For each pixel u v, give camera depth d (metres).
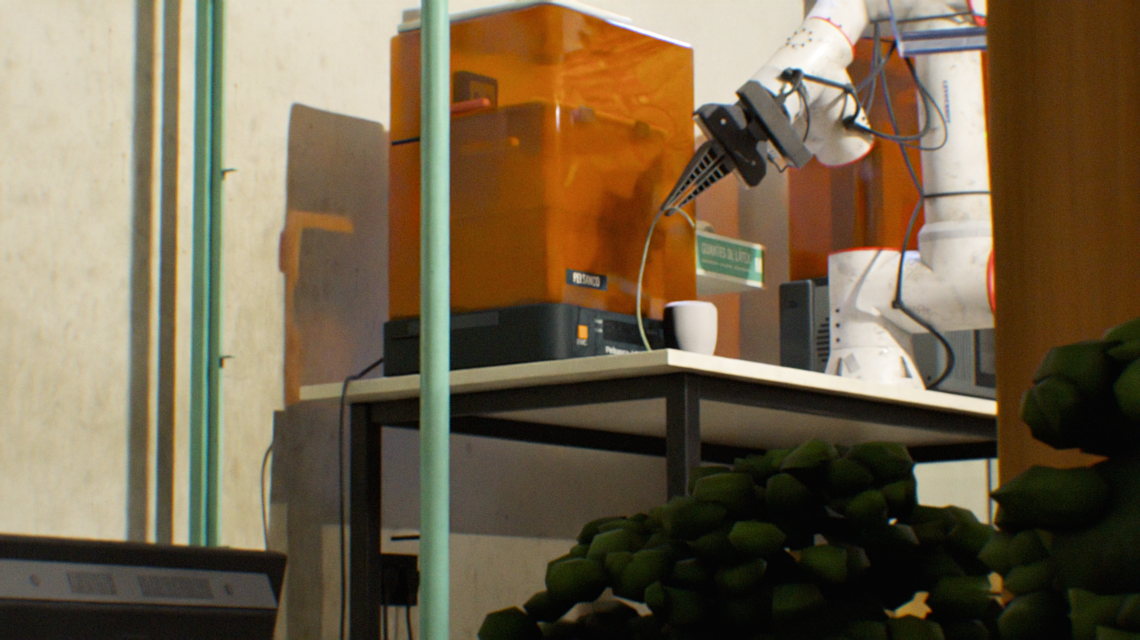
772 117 3.506
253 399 3.749
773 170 4.784
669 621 0.292
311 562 3.809
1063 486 0.210
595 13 3.670
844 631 0.294
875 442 0.303
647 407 3.871
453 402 3.685
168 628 3.194
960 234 3.911
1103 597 0.203
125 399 3.568
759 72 3.590
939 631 0.290
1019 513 0.212
